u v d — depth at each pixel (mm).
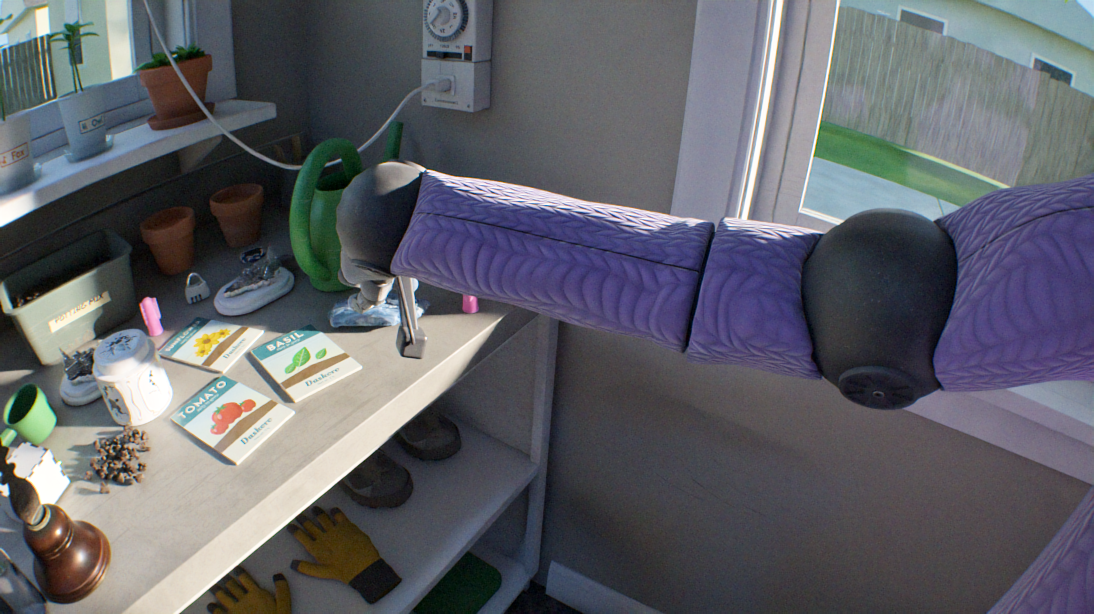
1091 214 131
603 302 282
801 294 244
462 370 640
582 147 755
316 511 882
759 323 241
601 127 726
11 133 447
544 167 802
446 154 885
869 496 743
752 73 579
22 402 428
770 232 254
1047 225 146
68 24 467
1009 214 166
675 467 926
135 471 417
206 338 600
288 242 826
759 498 859
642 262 269
